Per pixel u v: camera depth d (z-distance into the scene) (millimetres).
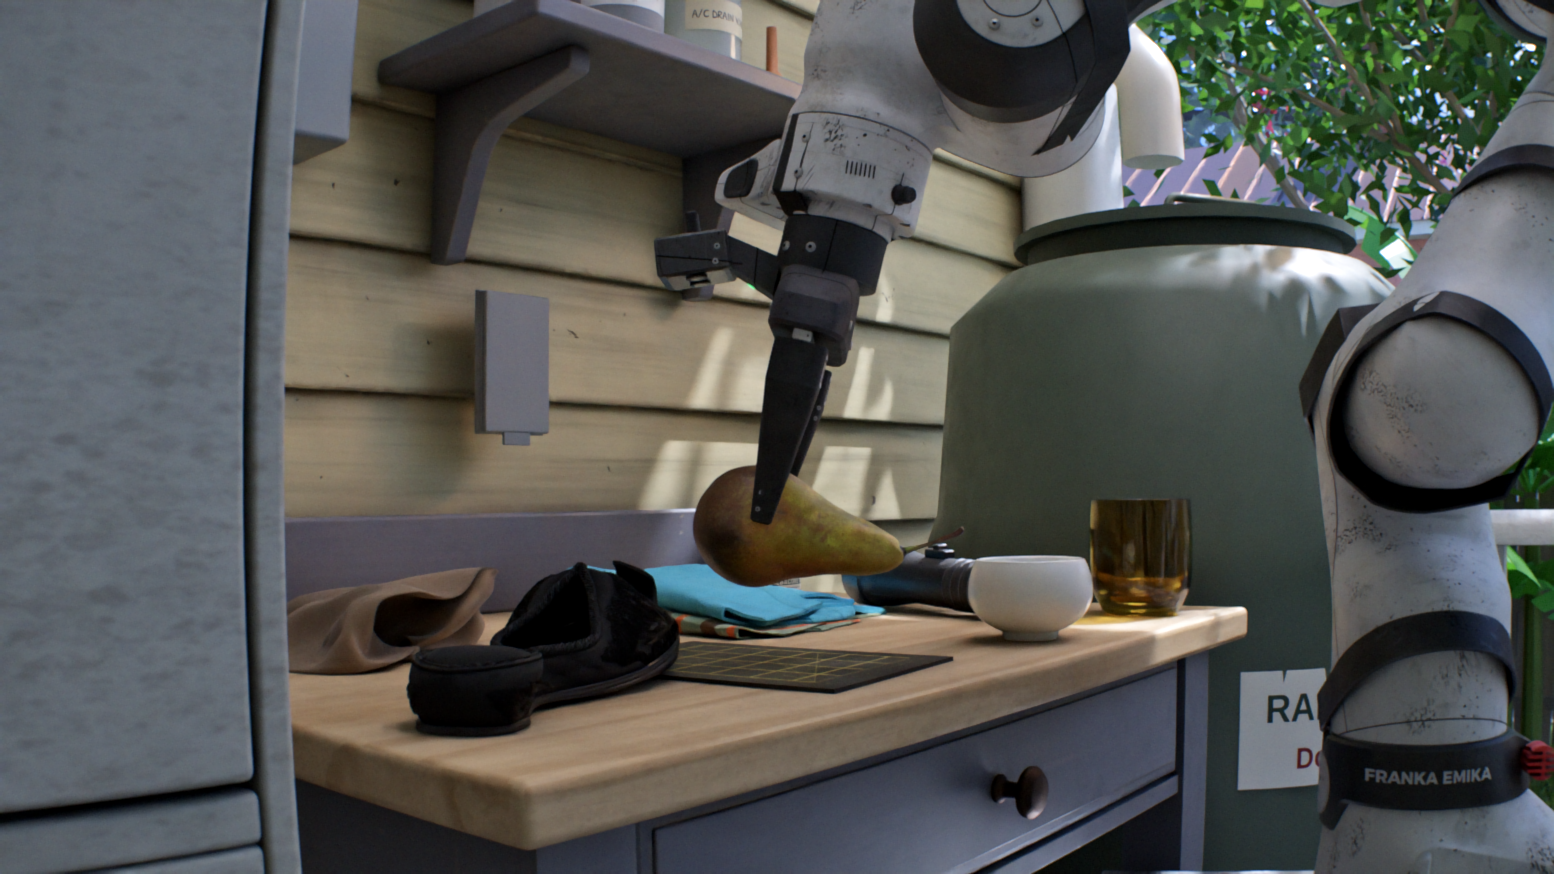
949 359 1310
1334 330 715
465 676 488
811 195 702
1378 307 660
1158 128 1370
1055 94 607
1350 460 693
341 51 847
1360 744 660
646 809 452
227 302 315
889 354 1536
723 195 767
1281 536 1029
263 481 326
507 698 492
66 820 276
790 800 560
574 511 1097
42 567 273
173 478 303
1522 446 573
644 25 1004
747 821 536
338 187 941
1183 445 1057
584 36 888
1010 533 1145
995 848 704
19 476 268
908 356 1569
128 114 289
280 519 330
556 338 1122
